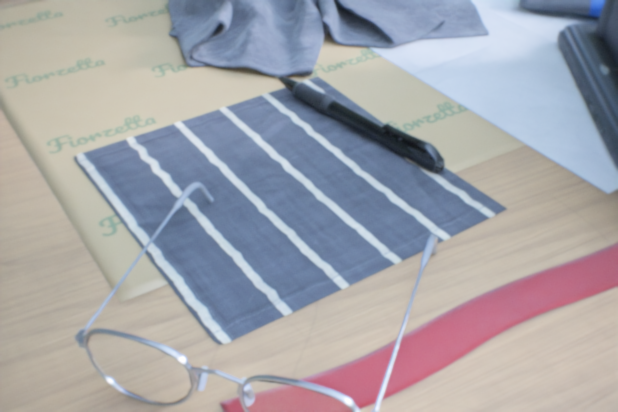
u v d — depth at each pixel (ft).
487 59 1.945
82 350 1.225
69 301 1.305
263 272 1.357
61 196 1.517
